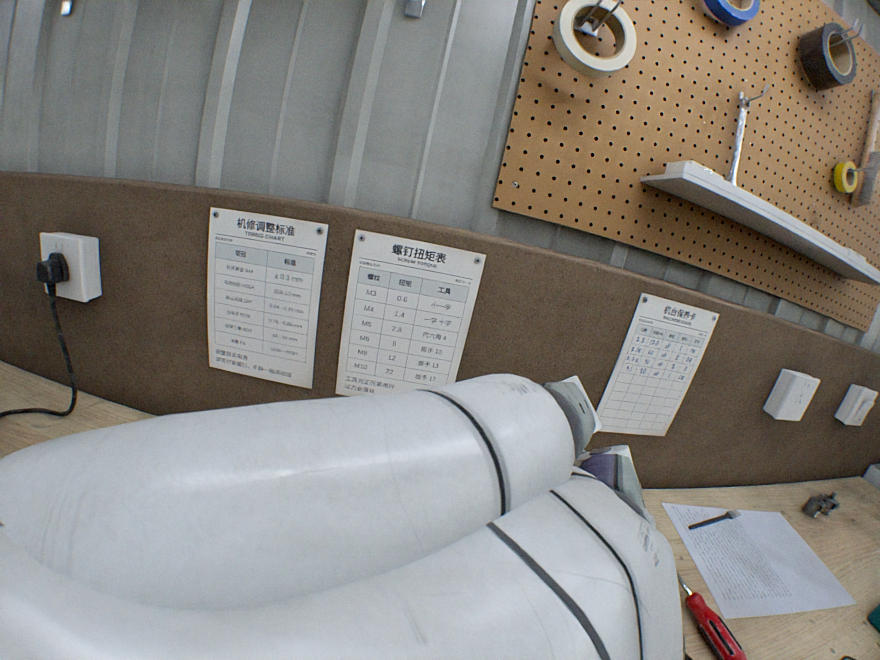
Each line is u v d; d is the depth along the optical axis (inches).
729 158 17.51
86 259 13.13
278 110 17.15
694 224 18.90
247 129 17.39
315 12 15.40
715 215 18.71
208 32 15.25
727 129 16.91
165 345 15.67
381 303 15.28
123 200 13.22
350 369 16.27
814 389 16.71
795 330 16.69
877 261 19.93
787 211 18.59
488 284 15.24
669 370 16.97
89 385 16.36
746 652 8.82
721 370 17.27
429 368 16.37
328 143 17.94
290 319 15.38
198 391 16.57
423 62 16.67
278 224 14.00
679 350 16.60
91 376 16.17
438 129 17.93
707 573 13.09
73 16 13.55
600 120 16.94
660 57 15.63
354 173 18.32
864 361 18.00
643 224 18.88
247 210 13.80
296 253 14.43
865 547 13.65
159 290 14.74
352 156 17.77
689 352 16.67
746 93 16.08
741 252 19.53
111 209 13.30
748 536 15.55
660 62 15.73
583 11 13.61
